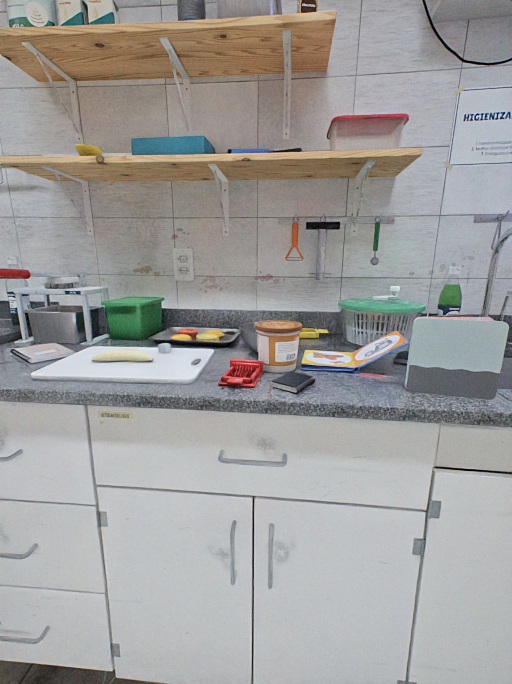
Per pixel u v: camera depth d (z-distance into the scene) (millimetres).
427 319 633
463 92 1021
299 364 844
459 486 649
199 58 987
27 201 1233
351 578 724
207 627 797
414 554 693
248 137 1108
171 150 986
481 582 693
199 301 1254
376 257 1125
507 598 695
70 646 854
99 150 1012
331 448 657
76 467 729
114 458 714
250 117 1094
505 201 1077
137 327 1068
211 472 698
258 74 1065
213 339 1033
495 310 1156
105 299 1115
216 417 667
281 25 850
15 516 776
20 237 1267
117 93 1119
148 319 1114
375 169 1007
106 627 828
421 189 1092
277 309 1231
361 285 1181
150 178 1135
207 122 1110
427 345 643
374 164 956
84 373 730
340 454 658
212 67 1030
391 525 684
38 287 1063
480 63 982
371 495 672
